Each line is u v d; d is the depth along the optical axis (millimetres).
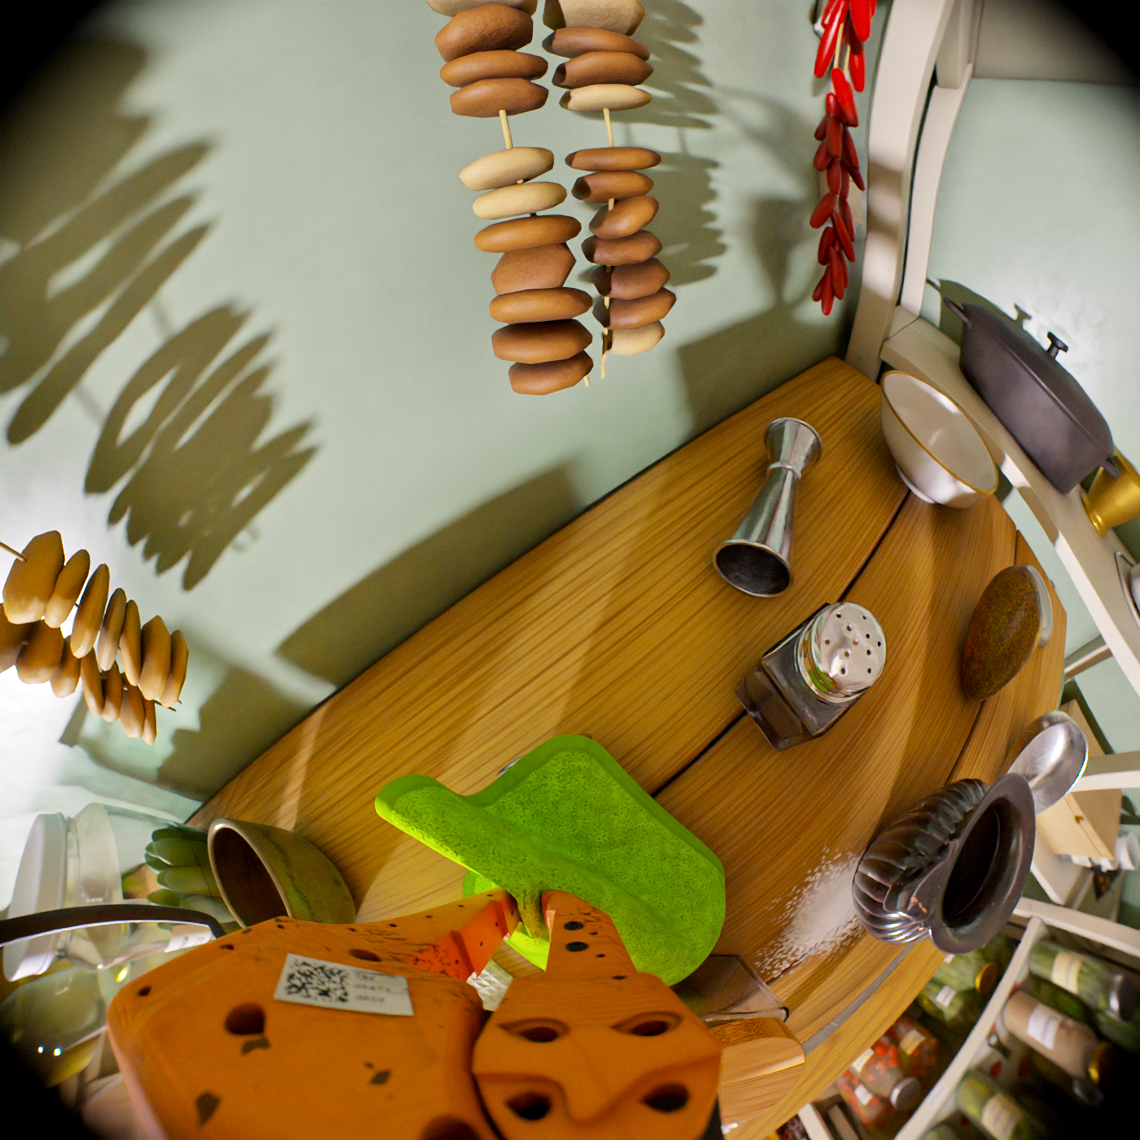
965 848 79
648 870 131
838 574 223
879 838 120
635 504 264
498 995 109
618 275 106
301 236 62
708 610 222
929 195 139
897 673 184
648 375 217
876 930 68
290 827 166
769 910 129
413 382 136
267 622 153
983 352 203
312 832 167
